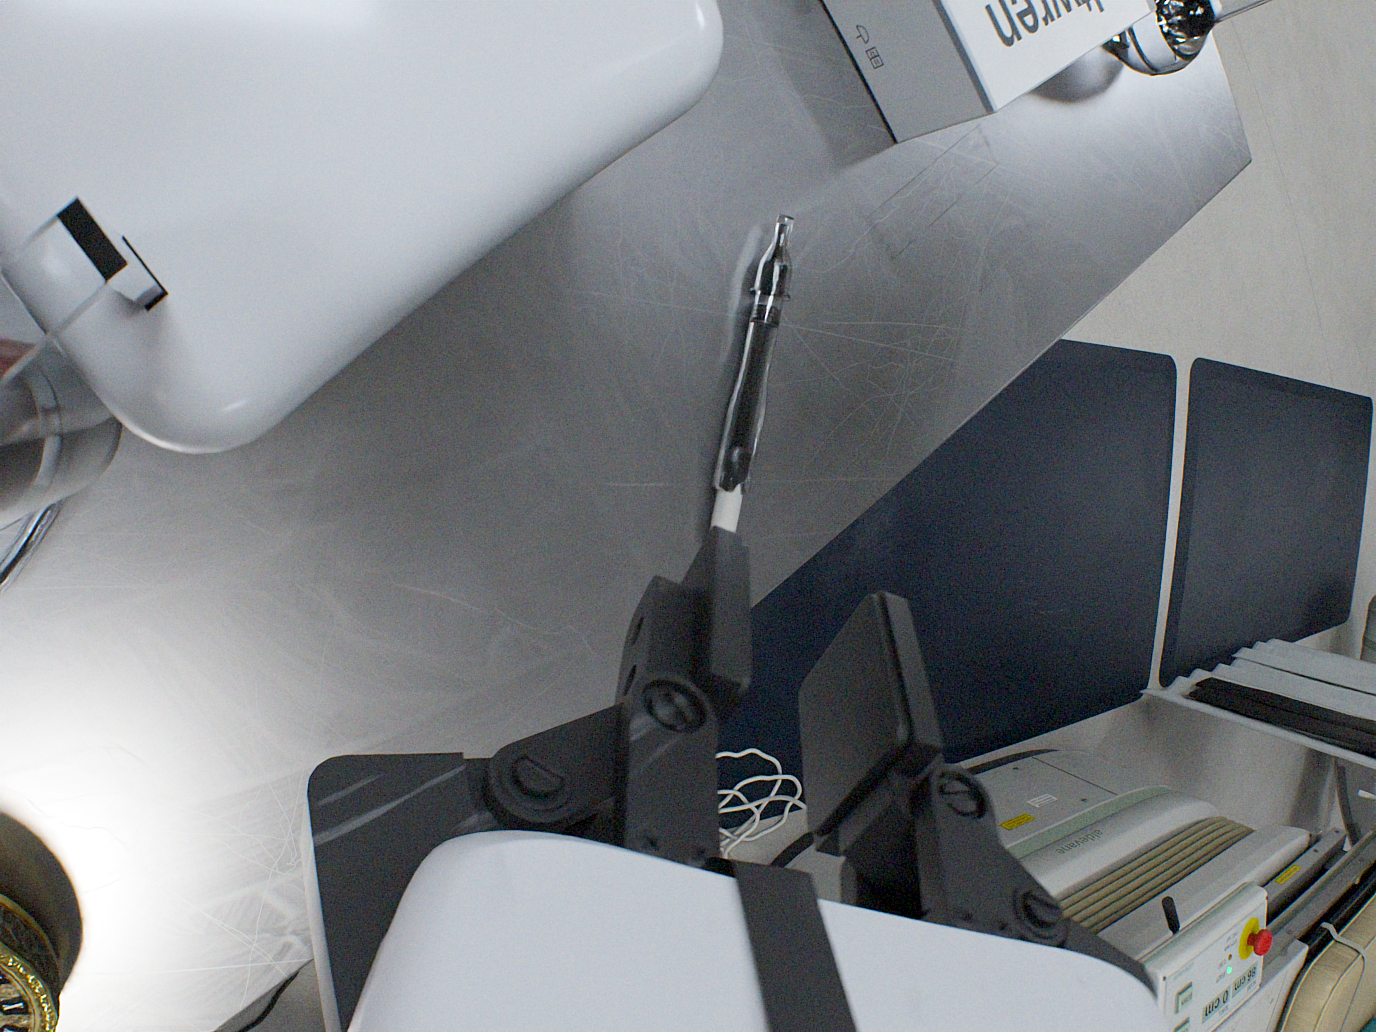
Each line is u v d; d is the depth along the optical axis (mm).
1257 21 2014
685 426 284
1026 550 1647
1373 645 2515
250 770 225
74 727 197
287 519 224
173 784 213
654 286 272
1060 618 1735
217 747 219
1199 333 1930
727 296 286
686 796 97
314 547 229
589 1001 63
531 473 260
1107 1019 83
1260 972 854
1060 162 364
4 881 187
